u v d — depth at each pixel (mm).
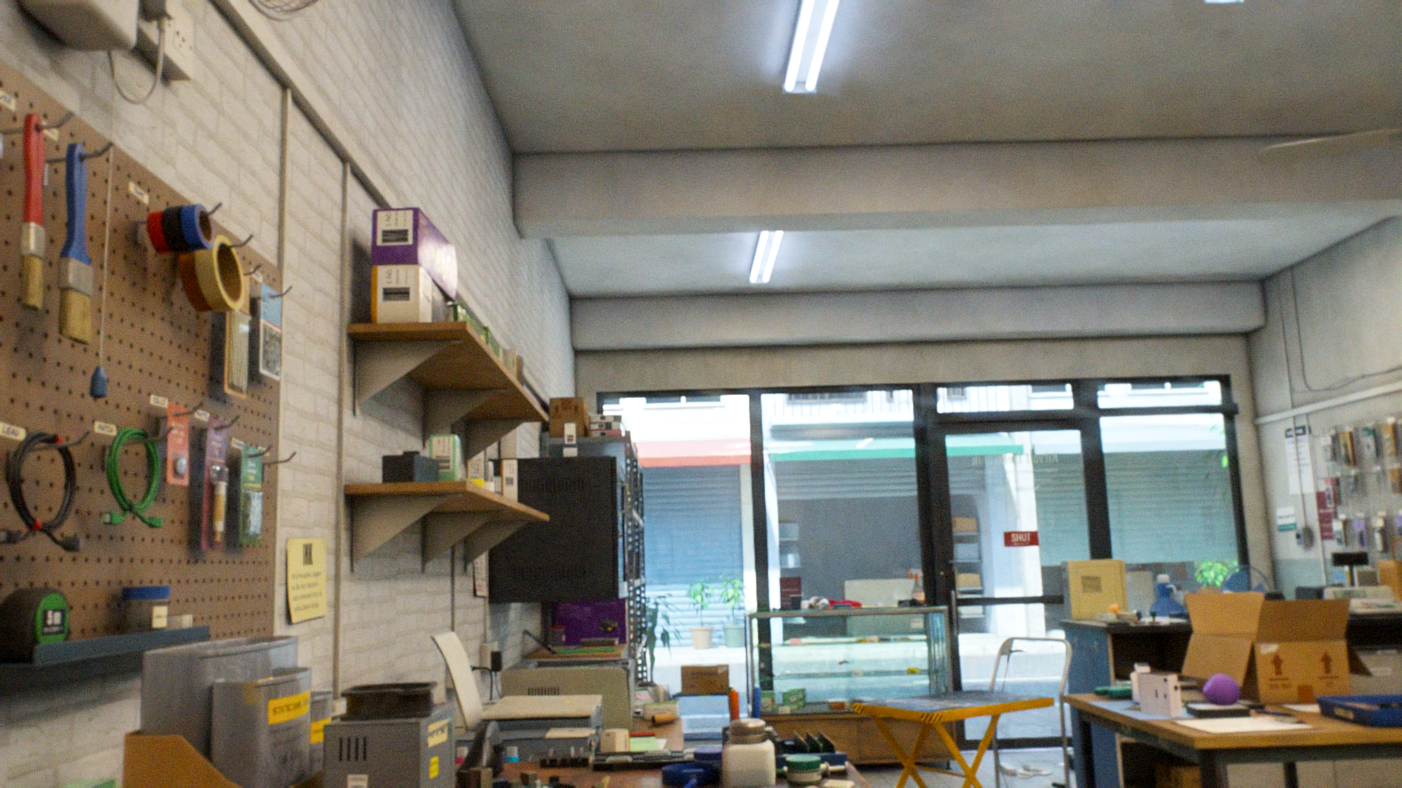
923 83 4171
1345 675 3491
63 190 1164
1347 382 6459
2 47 1101
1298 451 6982
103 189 1247
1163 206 4770
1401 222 5943
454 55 3483
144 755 942
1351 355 6413
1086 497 7332
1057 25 3749
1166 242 6396
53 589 1043
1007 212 4785
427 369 2617
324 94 2139
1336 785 4959
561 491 3855
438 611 3023
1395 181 4783
